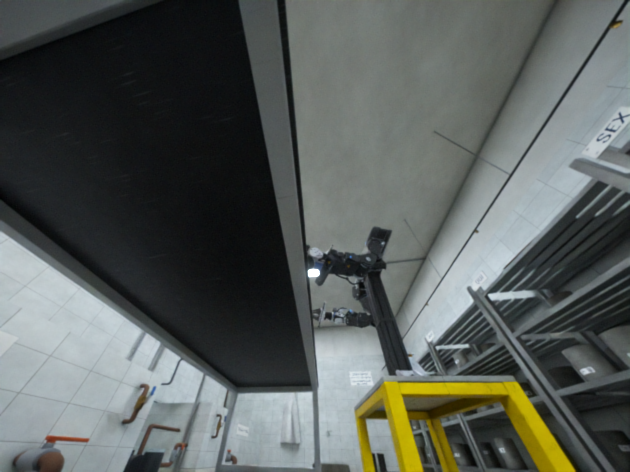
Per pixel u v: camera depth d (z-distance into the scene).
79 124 0.319
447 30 1.280
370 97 1.527
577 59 1.109
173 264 0.551
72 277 0.552
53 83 0.283
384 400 0.466
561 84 1.184
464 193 1.974
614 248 1.009
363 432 0.700
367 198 2.120
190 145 0.336
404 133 1.690
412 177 1.951
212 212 0.429
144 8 0.233
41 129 0.325
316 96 1.531
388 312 0.790
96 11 0.216
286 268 0.551
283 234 0.427
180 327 0.828
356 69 1.419
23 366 0.655
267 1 0.208
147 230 0.468
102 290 0.609
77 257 0.540
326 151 1.804
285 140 0.299
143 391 1.047
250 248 0.501
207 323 0.796
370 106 1.566
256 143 0.332
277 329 0.819
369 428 3.000
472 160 1.828
